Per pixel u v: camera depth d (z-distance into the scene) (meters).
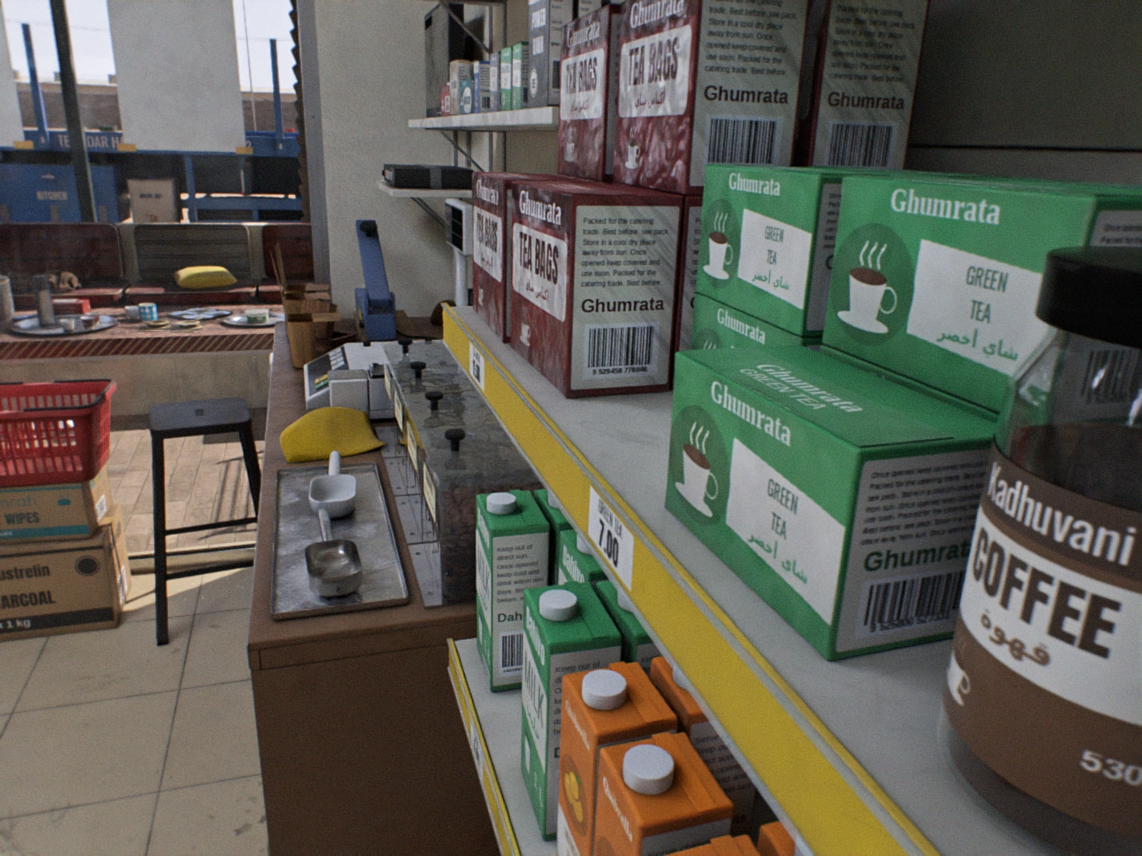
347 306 2.827
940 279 0.320
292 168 8.538
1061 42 0.502
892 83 0.557
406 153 2.731
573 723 0.588
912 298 0.335
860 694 0.266
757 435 0.314
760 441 0.312
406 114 2.695
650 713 0.563
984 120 0.561
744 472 0.324
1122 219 0.262
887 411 0.295
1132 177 0.465
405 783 1.140
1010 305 0.290
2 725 2.171
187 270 5.254
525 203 0.621
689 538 0.368
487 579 0.863
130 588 2.825
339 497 1.409
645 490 0.417
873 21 0.540
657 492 0.415
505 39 1.979
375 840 1.155
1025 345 0.285
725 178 0.478
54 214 7.453
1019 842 0.211
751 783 0.604
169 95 2.534
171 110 2.548
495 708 0.861
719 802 0.490
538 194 0.588
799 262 0.406
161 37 2.483
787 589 0.303
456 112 1.619
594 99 0.694
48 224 5.218
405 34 2.622
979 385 0.305
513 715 0.852
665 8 0.555
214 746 2.121
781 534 0.303
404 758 1.127
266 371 4.664
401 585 1.145
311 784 1.098
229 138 2.616
